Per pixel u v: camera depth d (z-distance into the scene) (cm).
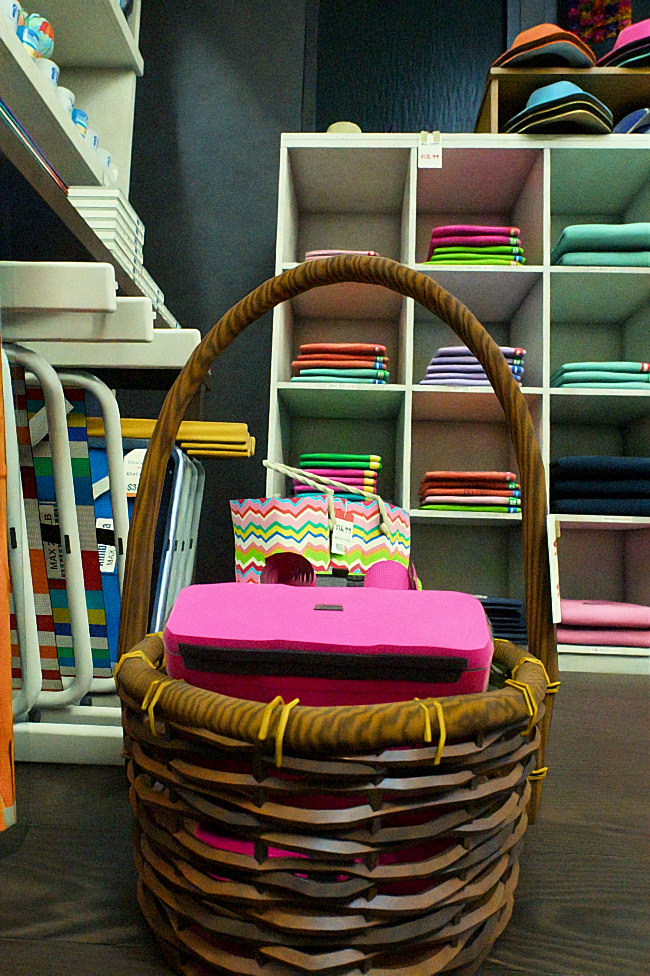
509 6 223.9
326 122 227.8
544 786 79.7
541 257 175.7
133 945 45.0
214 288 218.7
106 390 86.5
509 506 167.8
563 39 176.9
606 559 202.9
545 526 63.4
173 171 223.3
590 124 176.1
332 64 229.7
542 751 61.3
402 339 191.1
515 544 194.8
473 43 228.1
